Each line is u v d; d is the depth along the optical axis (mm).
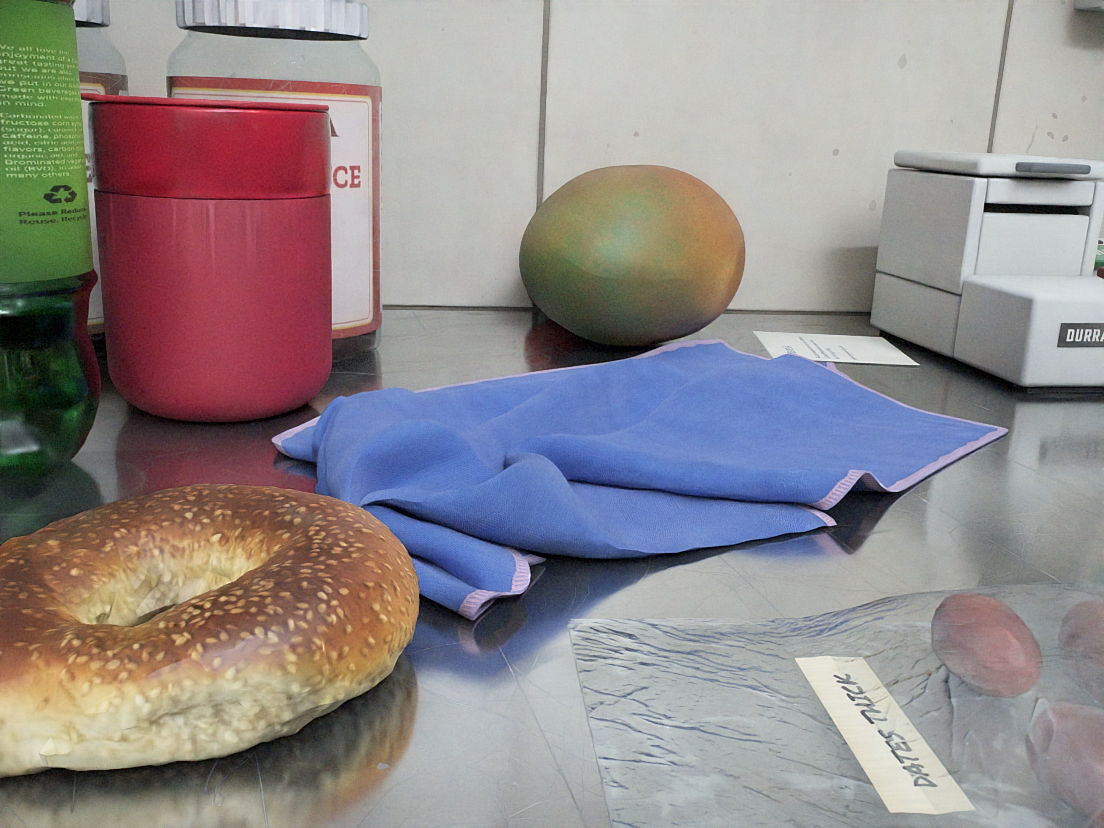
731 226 562
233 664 198
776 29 672
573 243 515
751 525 328
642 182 539
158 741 195
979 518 350
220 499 254
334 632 210
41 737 192
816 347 610
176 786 196
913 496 369
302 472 366
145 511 249
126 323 398
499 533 284
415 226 669
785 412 442
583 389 398
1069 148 725
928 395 512
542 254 527
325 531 237
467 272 682
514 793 198
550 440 347
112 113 377
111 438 394
